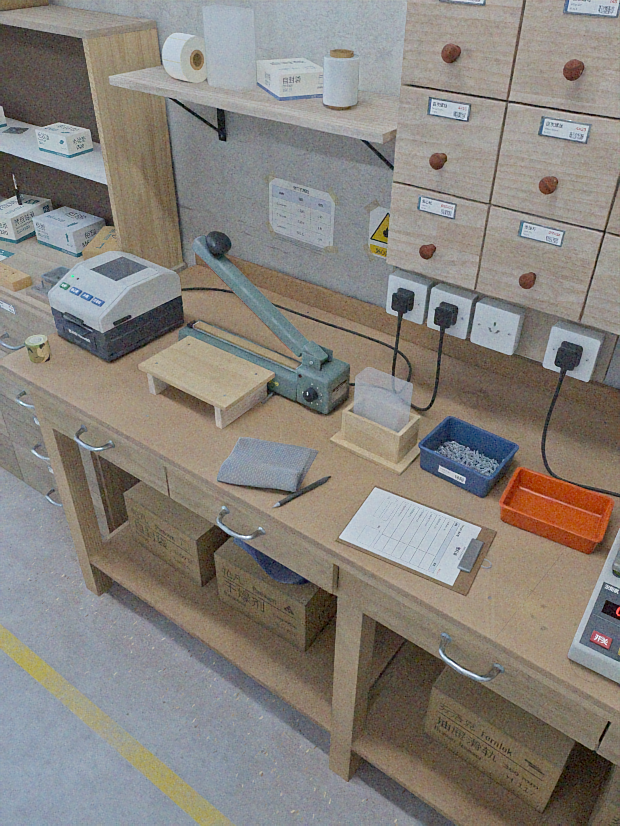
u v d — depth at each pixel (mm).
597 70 973
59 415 1674
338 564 1209
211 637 1864
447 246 1250
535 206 1119
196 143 1894
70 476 1889
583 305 1157
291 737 1832
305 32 1537
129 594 2195
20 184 2470
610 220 1060
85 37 1622
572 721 1092
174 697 1919
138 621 2115
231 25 1643
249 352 1590
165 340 1742
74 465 1886
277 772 1760
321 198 1729
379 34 1438
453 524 1242
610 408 1505
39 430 2270
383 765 1598
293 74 1403
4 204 2285
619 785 1376
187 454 1392
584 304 1161
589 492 1253
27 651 2029
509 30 1016
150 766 1768
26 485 2588
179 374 1496
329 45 1517
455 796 1546
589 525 1245
